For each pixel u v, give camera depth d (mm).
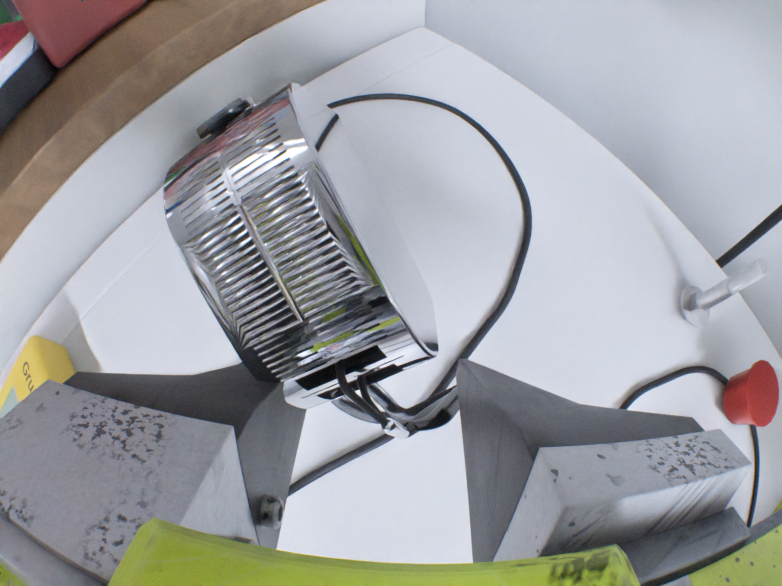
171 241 203
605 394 170
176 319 188
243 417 52
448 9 283
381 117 226
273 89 267
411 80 238
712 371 166
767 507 135
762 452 149
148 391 54
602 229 199
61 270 224
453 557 149
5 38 187
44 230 190
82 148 178
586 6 185
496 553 54
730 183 185
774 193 153
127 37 182
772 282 189
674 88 179
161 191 216
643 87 200
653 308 183
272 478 64
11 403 136
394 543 152
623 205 204
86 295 195
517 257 194
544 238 197
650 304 184
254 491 54
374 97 229
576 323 182
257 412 56
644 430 53
